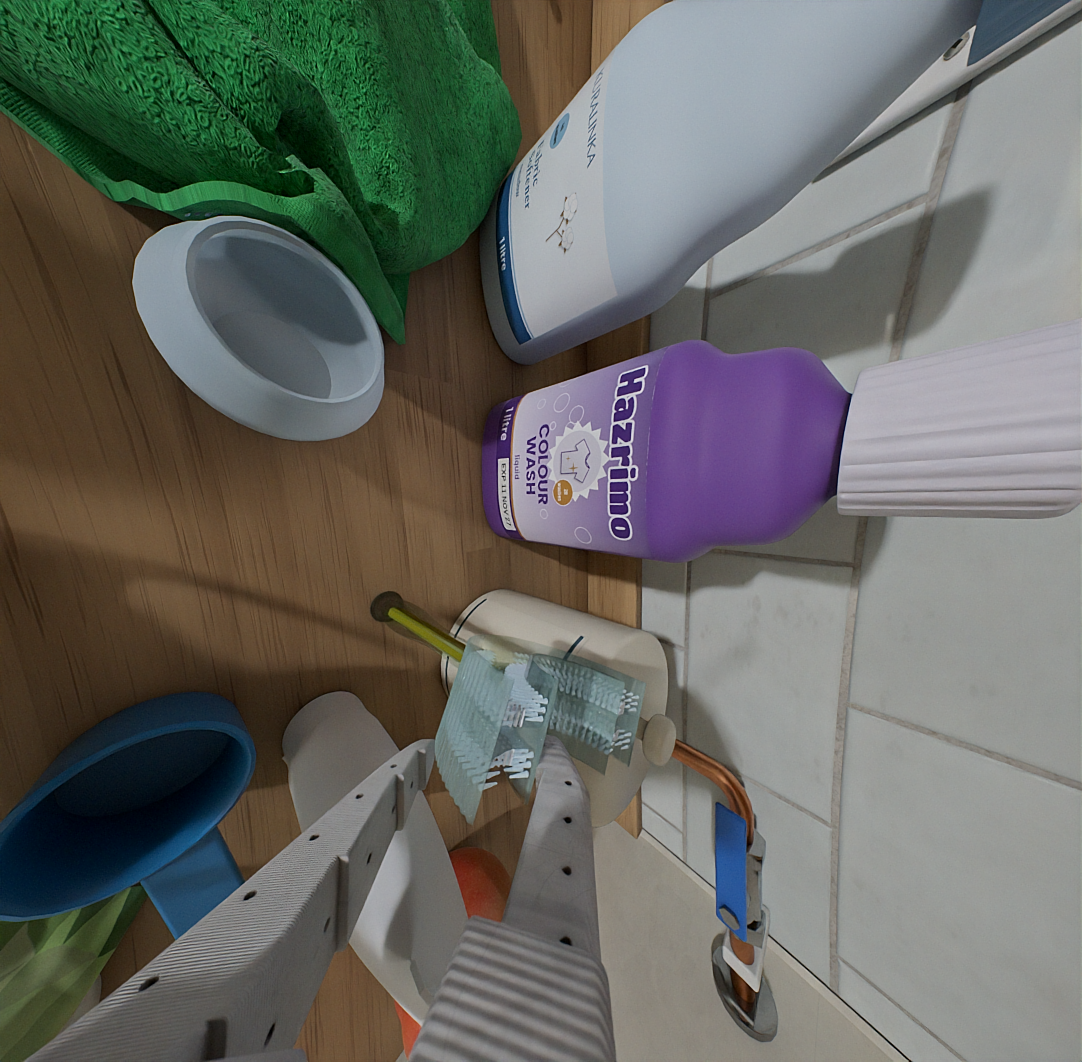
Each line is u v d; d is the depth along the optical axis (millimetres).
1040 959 213
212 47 107
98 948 142
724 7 138
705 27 142
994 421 97
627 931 318
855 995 275
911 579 213
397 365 204
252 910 57
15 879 117
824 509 234
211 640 159
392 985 89
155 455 143
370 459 198
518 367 271
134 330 138
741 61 135
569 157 177
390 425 204
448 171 180
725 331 259
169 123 108
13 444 124
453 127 181
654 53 151
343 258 127
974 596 199
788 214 230
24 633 129
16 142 124
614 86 160
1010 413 96
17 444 125
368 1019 238
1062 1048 216
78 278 130
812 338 227
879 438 110
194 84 104
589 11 289
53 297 127
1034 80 176
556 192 185
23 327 124
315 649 188
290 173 116
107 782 144
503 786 306
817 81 127
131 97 105
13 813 111
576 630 197
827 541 235
